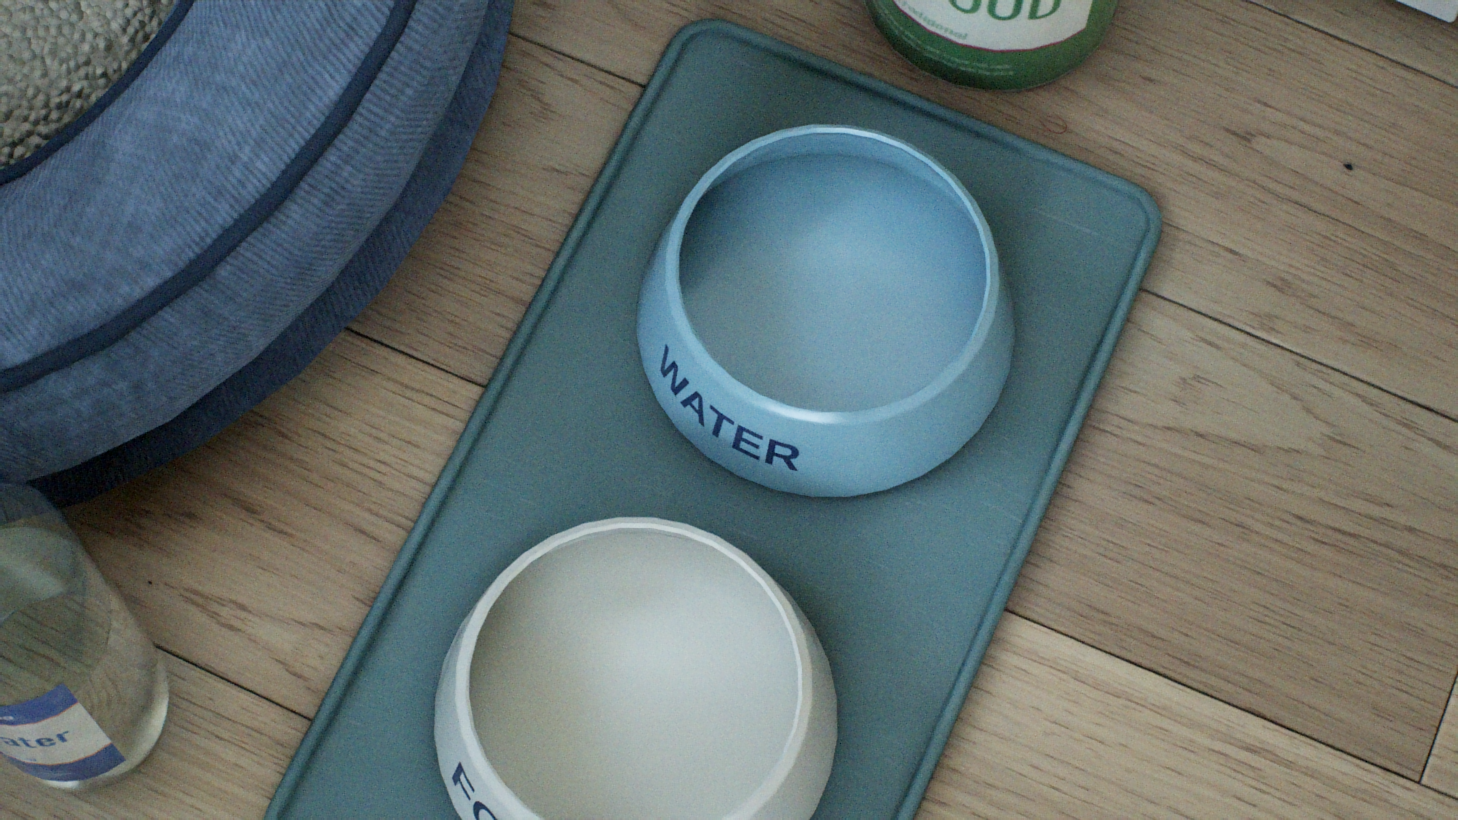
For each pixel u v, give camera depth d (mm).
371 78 884
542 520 969
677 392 966
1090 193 1026
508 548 964
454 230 1022
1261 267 1018
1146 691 947
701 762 923
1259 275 1016
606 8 1063
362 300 975
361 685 942
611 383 991
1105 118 1044
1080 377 993
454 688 894
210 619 955
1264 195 1031
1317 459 985
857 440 941
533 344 997
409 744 933
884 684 944
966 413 963
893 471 962
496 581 907
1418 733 941
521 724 928
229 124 870
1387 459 985
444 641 949
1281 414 993
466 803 906
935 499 973
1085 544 971
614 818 914
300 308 920
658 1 1064
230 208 870
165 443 951
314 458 982
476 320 1006
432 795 926
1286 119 1045
